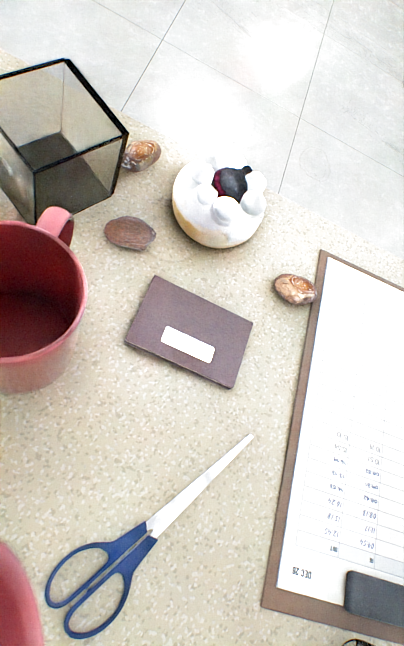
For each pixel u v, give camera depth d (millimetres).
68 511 276
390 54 2026
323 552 318
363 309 415
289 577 304
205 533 299
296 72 1732
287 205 435
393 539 341
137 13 1536
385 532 341
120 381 316
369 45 1990
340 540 326
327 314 397
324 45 1866
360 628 310
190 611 280
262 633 290
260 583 300
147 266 356
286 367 368
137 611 270
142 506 292
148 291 339
